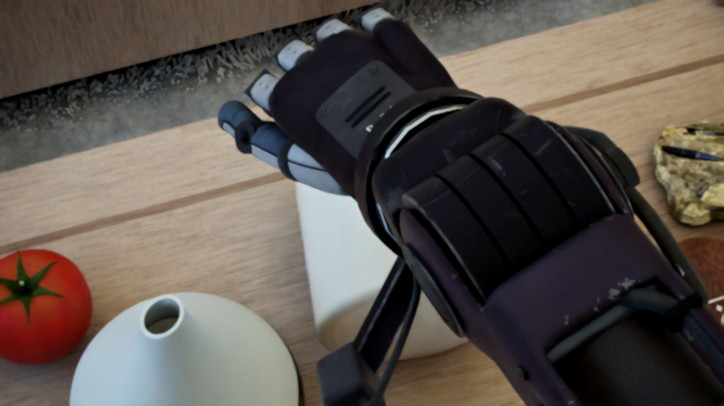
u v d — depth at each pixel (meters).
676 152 0.927
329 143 0.679
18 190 0.934
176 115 1.568
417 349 0.873
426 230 0.561
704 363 0.546
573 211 0.554
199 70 1.585
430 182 0.574
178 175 0.938
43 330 0.849
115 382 0.781
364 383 0.614
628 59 0.971
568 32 0.980
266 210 0.928
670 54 0.973
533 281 0.545
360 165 0.638
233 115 0.746
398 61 0.693
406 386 0.880
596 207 0.556
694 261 0.872
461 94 0.635
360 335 0.632
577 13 1.618
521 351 0.538
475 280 0.550
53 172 0.939
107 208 0.929
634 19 0.984
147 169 0.940
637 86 0.963
